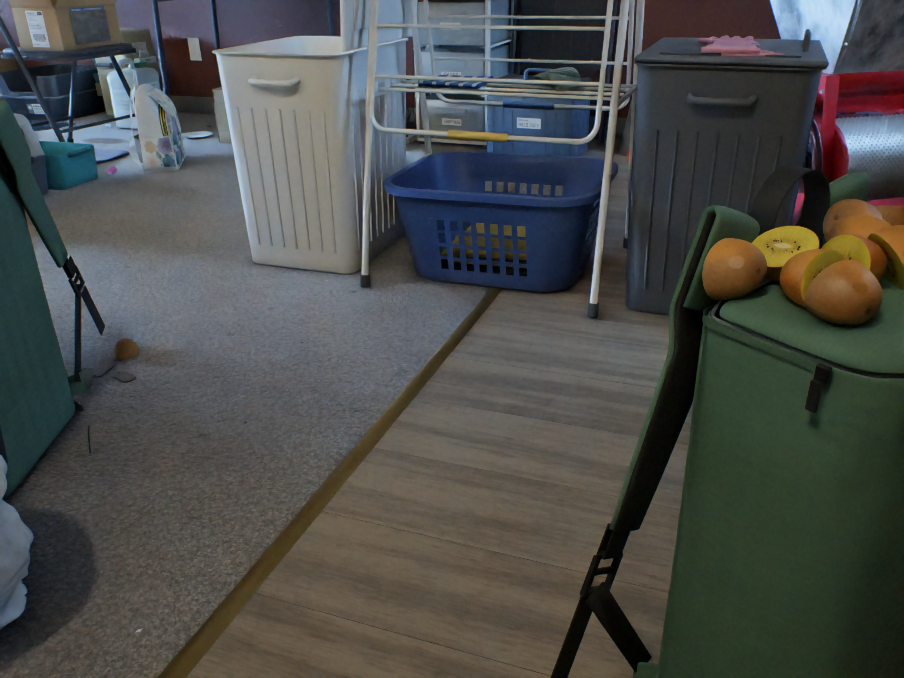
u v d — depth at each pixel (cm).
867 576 62.9
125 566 108.0
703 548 71.0
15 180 121.8
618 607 75.9
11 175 123.3
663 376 66.5
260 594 102.9
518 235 204.5
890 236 61.7
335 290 197.1
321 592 103.1
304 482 124.8
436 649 94.3
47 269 213.5
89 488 124.2
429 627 97.4
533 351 165.1
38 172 275.6
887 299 61.8
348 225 200.8
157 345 170.2
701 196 165.9
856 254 61.9
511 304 187.6
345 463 128.7
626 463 128.3
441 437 136.0
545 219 180.8
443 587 103.6
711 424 66.3
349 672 91.4
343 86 185.3
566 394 148.7
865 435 56.6
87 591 103.8
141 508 119.4
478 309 184.3
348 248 203.6
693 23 330.4
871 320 58.6
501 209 183.2
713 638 72.8
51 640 96.4
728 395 64.2
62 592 103.7
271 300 191.9
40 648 95.3
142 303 191.3
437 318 180.9
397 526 114.8
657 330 173.5
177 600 102.1
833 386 56.4
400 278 203.9
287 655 93.8
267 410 145.0
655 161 165.8
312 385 153.2
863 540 60.9
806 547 62.4
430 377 155.5
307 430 138.6
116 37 316.7
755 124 156.0
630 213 175.3
